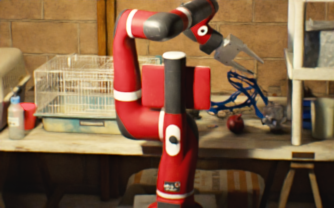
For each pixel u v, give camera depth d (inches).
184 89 104.60
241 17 164.43
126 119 108.31
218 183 156.47
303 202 170.26
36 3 168.80
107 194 171.13
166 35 101.77
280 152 113.71
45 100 121.25
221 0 164.21
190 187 106.27
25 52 171.03
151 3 165.96
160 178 106.28
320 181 168.97
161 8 165.91
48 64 127.80
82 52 169.68
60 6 168.28
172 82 103.64
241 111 132.82
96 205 169.18
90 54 169.31
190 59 167.27
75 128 122.03
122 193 174.54
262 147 114.67
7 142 118.14
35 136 120.46
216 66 166.93
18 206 168.77
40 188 176.50
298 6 111.77
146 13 103.45
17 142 117.96
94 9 167.57
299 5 111.67
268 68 165.76
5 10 169.86
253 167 170.08
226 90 167.64
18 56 133.76
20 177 176.64
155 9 166.10
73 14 168.28
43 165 147.46
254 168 170.09
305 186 169.53
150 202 111.92
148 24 102.05
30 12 169.32
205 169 171.39
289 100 128.40
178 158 105.02
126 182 174.00
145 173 162.40
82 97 132.88
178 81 103.67
